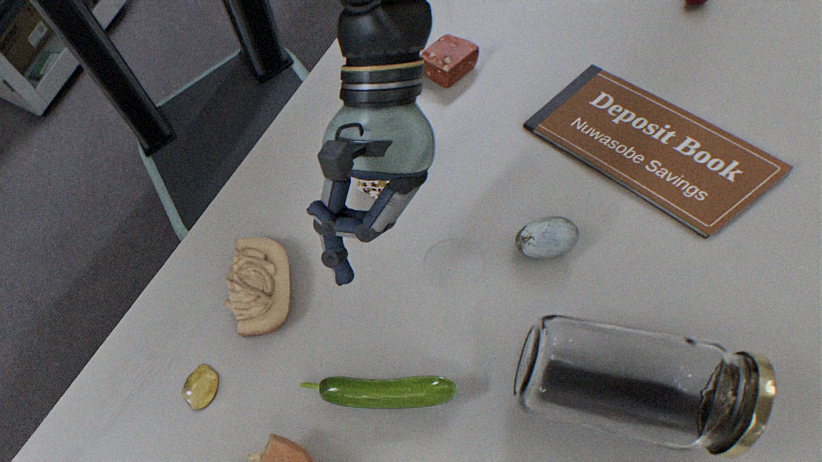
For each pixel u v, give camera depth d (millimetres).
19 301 1873
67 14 995
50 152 2019
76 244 1798
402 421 493
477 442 451
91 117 1947
